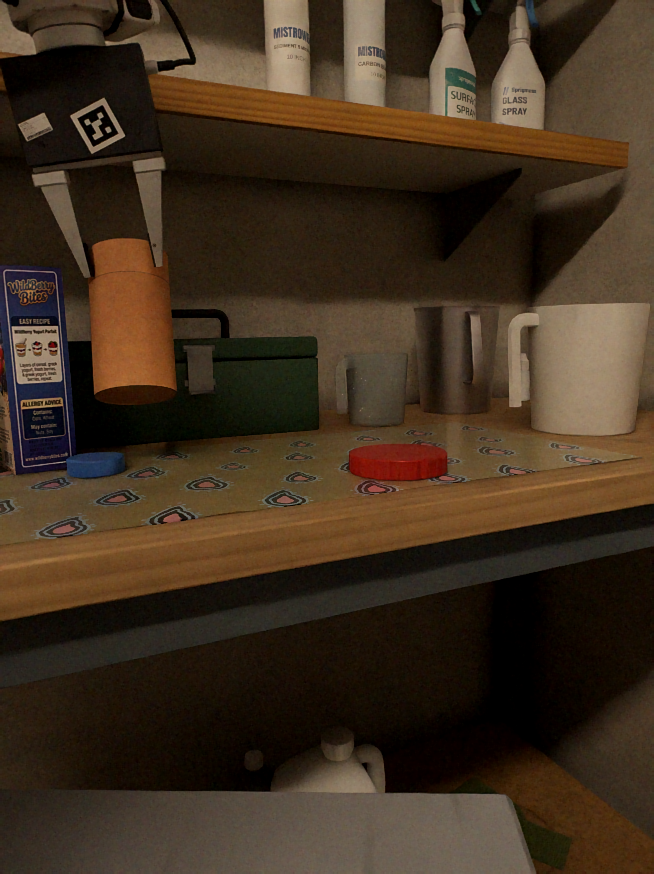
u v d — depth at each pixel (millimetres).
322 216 1094
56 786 1036
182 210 997
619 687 1188
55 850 139
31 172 904
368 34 949
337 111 806
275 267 1071
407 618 1283
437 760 1248
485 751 1271
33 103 574
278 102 774
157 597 452
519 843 138
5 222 899
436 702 1344
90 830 144
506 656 1342
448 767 1227
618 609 1175
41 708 1009
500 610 1346
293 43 890
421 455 597
